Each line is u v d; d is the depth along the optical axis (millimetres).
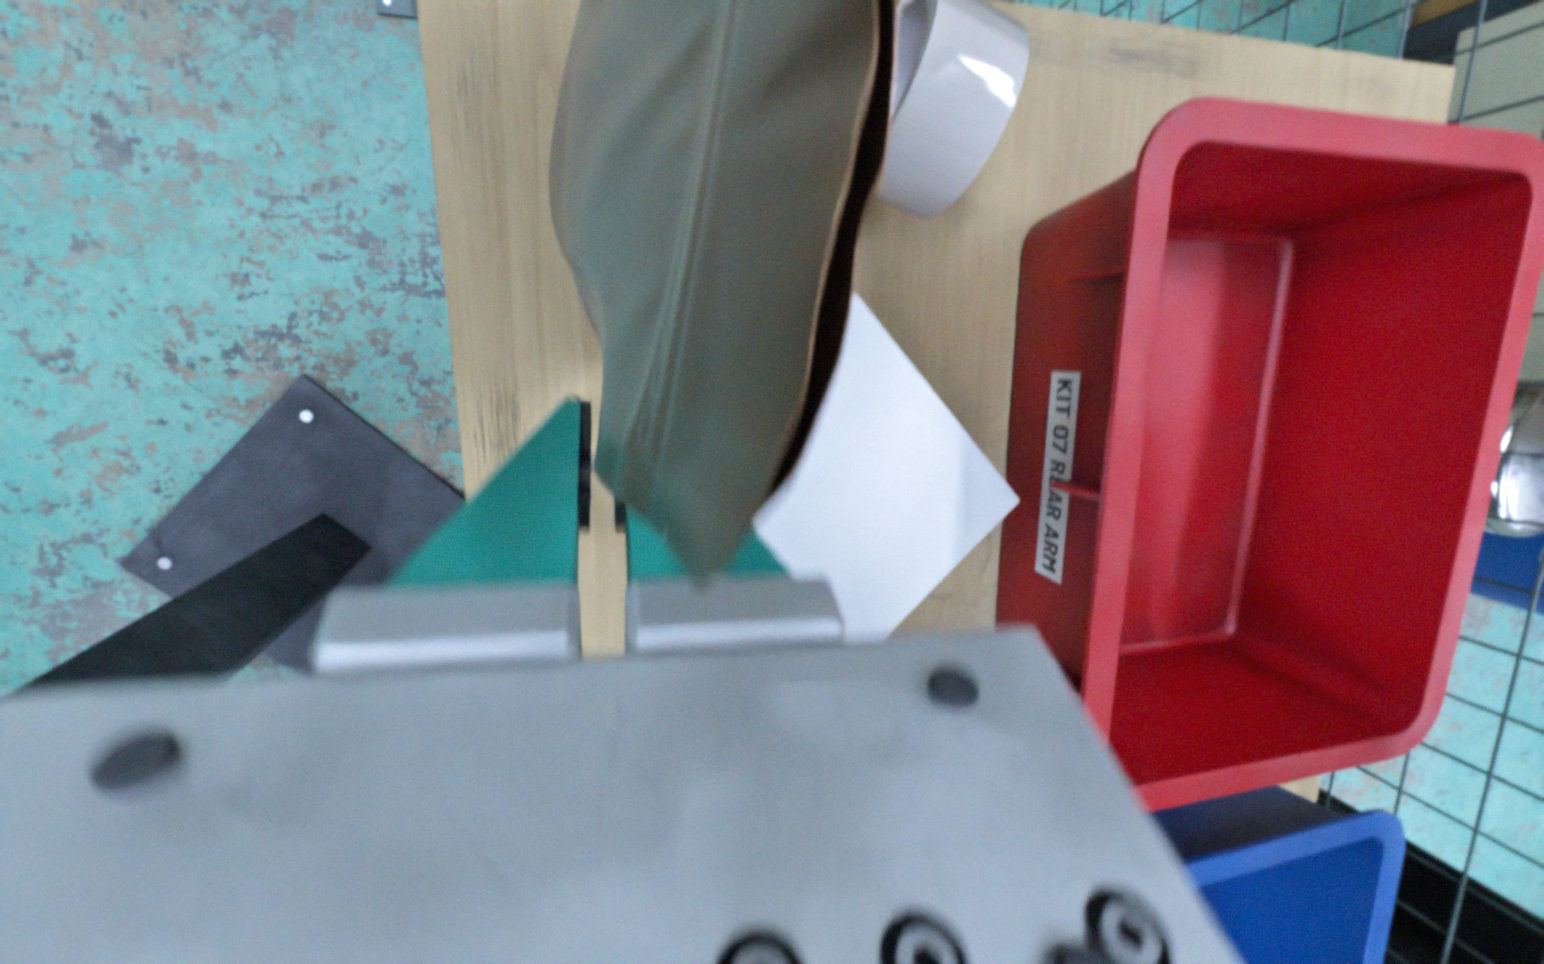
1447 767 2116
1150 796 352
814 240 55
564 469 115
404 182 1077
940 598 435
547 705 70
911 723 75
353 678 69
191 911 52
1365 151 305
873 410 336
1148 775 358
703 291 74
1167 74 402
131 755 58
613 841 60
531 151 324
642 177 110
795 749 70
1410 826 2128
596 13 159
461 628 82
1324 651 445
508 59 314
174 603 722
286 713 65
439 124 312
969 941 58
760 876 60
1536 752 2228
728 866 60
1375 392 407
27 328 991
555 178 230
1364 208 389
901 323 390
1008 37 282
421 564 92
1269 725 402
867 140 54
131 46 958
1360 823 403
